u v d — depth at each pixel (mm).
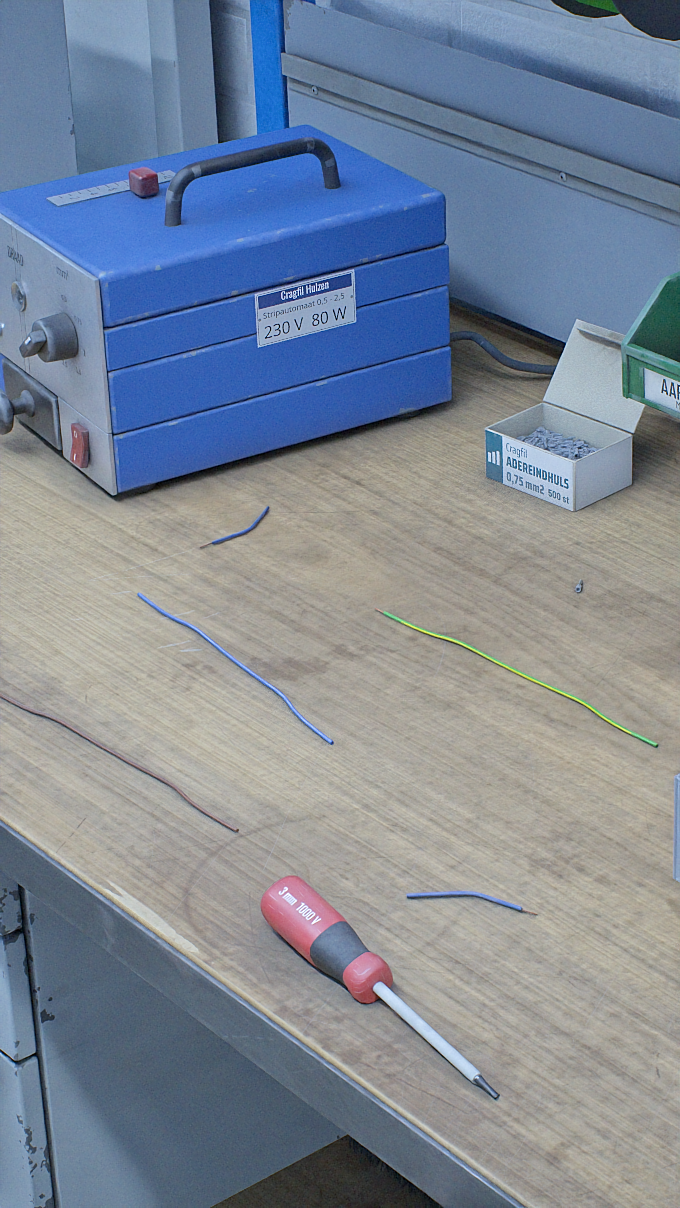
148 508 1979
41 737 1704
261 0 2304
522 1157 1337
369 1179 2416
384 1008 1447
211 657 1784
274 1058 1453
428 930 1507
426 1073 1398
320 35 2253
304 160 2099
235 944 1503
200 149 2131
